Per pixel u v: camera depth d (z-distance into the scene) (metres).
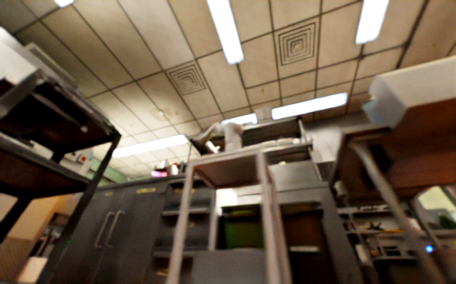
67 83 2.728
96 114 1.118
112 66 2.916
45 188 1.126
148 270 1.009
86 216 1.434
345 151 1.076
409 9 2.189
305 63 2.771
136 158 5.180
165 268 0.982
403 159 0.909
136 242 1.140
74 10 2.311
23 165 0.890
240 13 2.278
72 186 1.087
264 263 0.573
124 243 1.165
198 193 1.203
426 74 0.807
